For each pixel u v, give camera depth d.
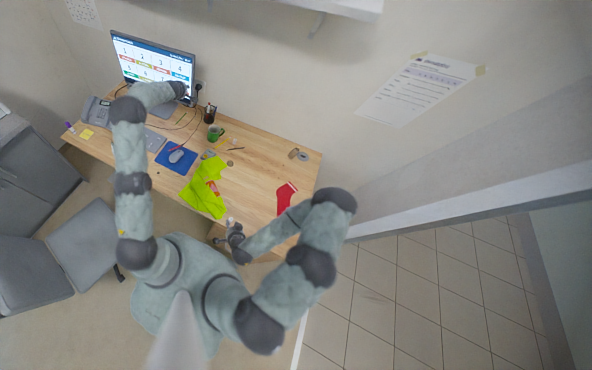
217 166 1.140
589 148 0.490
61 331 1.361
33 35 1.401
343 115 0.966
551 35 0.531
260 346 0.396
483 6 0.547
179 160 1.167
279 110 1.121
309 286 0.396
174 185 1.092
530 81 0.607
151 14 1.050
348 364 1.284
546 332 1.363
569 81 0.573
